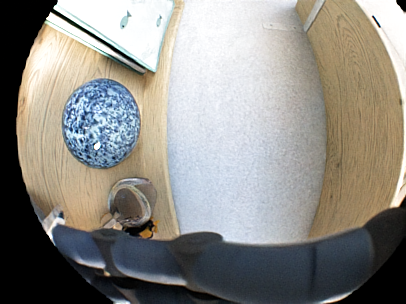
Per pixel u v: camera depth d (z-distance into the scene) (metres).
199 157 0.228
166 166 0.208
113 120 0.091
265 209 0.209
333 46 0.139
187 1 0.255
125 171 0.160
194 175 0.227
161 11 0.164
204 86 0.232
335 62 0.147
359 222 0.071
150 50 0.167
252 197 0.214
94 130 0.074
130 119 0.114
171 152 0.234
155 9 0.145
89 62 0.085
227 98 0.227
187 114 0.234
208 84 0.232
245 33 0.229
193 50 0.239
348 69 0.120
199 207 0.223
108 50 0.100
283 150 0.212
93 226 0.064
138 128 0.133
